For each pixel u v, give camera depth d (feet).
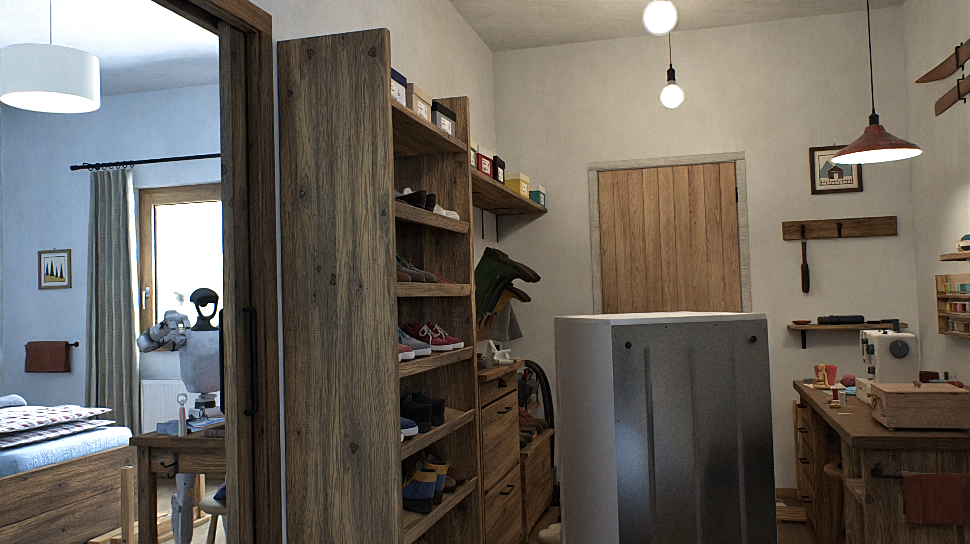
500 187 13.012
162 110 19.641
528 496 13.319
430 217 9.179
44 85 11.858
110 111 20.038
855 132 15.518
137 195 20.079
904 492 8.253
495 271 13.465
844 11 15.584
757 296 15.888
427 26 13.165
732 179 16.092
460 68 14.961
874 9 15.502
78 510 13.602
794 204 15.765
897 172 15.301
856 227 15.379
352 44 8.079
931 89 13.690
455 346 10.352
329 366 8.028
